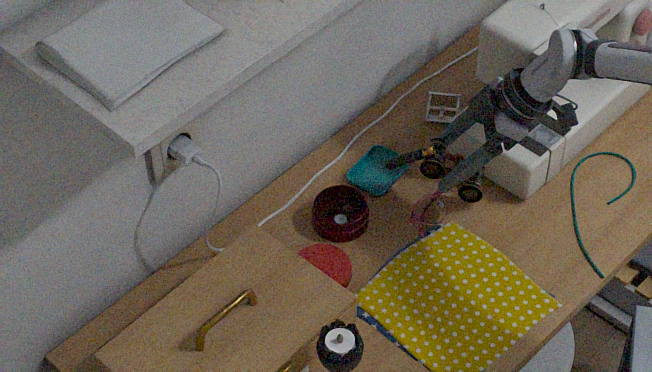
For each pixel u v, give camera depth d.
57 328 1.567
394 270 1.650
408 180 1.762
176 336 1.458
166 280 1.650
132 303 1.625
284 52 1.225
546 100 1.511
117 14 1.228
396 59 1.854
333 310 1.478
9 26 1.239
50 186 1.414
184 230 1.666
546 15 1.607
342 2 1.256
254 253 1.540
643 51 1.376
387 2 1.751
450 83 1.895
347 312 1.492
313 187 1.757
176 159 1.550
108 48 1.203
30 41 1.223
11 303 1.472
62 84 1.180
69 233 1.485
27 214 1.409
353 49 1.749
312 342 1.462
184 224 1.659
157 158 1.521
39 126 1.348
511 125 1.519
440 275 1.643
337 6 1.253
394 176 1.763
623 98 1.794
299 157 1.792
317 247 1.662
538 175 1.702
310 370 1.497
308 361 1.479
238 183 1.706
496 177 1.733
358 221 1.670
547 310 1.601
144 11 1.235
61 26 1.237
